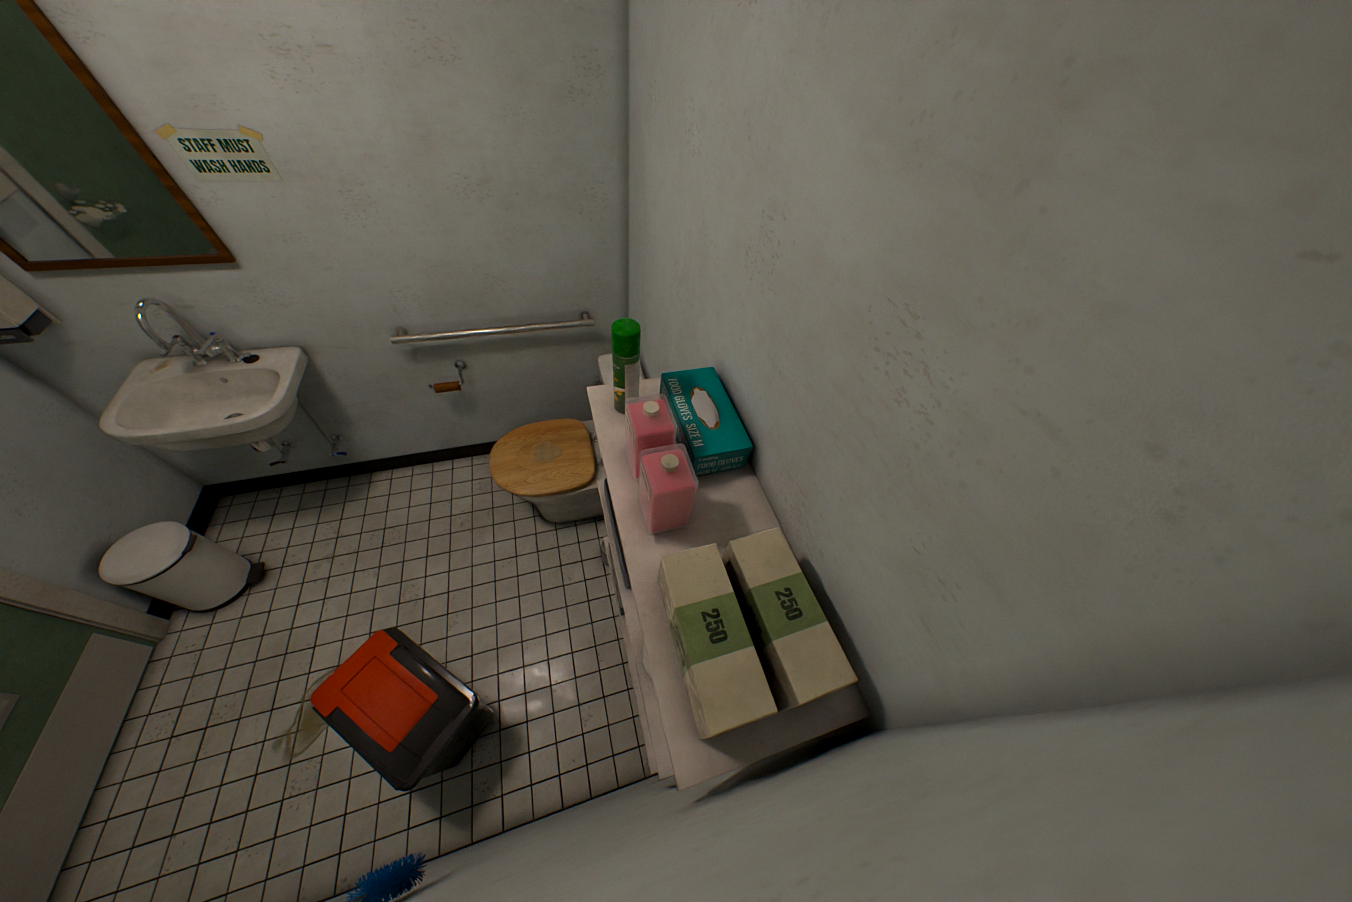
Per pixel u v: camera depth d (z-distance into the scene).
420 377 1.840
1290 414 0.208
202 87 1.019
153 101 1.015
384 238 1.382
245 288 1.380
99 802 1.361
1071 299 0.286
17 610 1.262
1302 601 0.214
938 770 0.294
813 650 0.547
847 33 0.431
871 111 0.419
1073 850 0.143
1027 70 0.288
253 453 1.903
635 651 0.980
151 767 1.425
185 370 1.442
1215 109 0.214
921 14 0.353
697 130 0.827
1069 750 0.240
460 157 1.271
